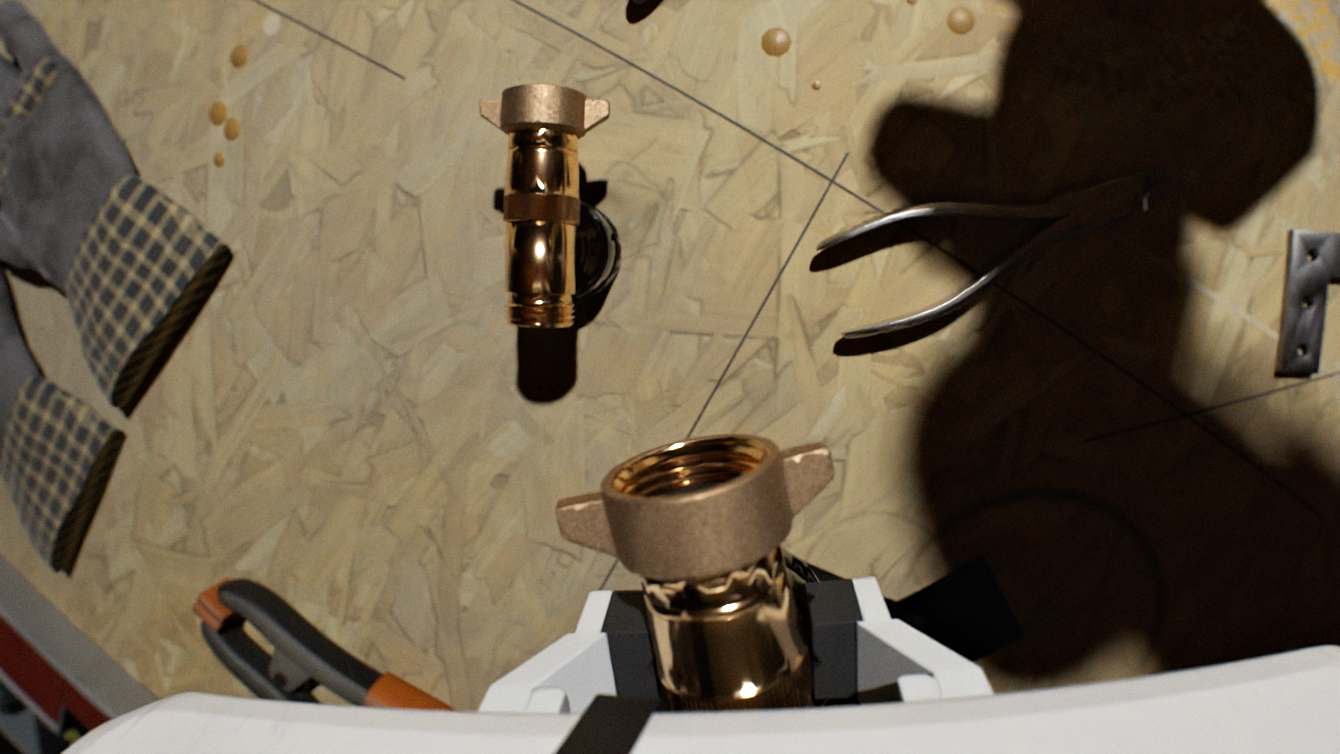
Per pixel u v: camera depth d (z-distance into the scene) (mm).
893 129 265
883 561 290
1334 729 65
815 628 120
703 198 282
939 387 276
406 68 295
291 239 317
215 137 317
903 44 260
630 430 301
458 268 304
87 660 372
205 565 356
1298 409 251
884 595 292
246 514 345
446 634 333
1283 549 259
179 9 312
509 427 311
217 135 317
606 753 80
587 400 303
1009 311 267
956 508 282
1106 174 253
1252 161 241
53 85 307
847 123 268
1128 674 278
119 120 327
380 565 334
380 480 327
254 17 305
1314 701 70
